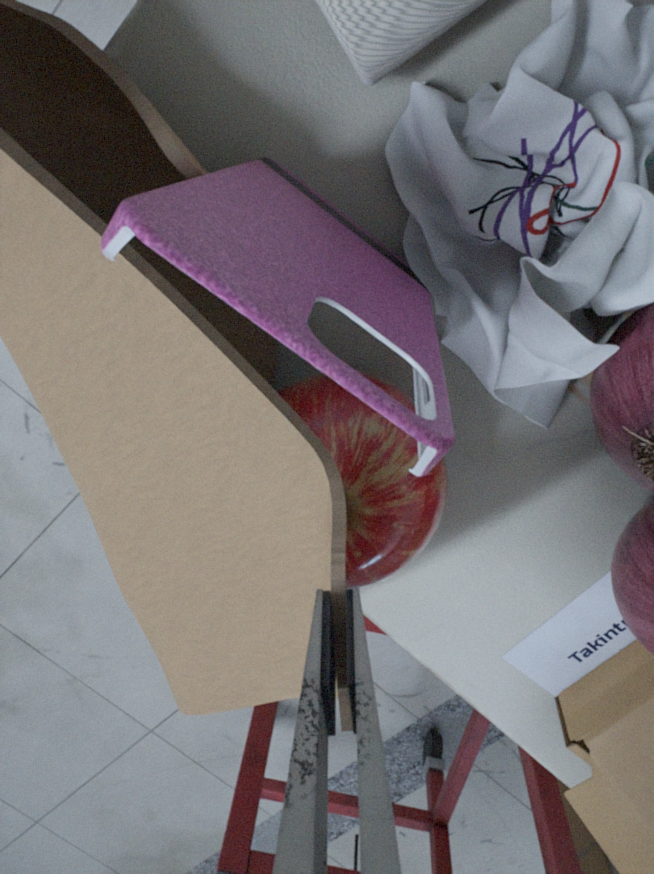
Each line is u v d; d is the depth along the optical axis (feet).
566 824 2.468
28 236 0.549
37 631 4.372
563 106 0.647
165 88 0.765
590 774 1.166
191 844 5.161
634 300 0.645
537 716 1.119
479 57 0.730
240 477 0.673
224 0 0.725
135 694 4.544
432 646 1.073
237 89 0.760
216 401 0.608
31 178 0.496
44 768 4.920
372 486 0.715
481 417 0.904
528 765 2.717
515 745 4.489
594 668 1.067
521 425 0.905
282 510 0.678
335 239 0.648
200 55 0.749
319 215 0.690
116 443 0.718
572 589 1.009
